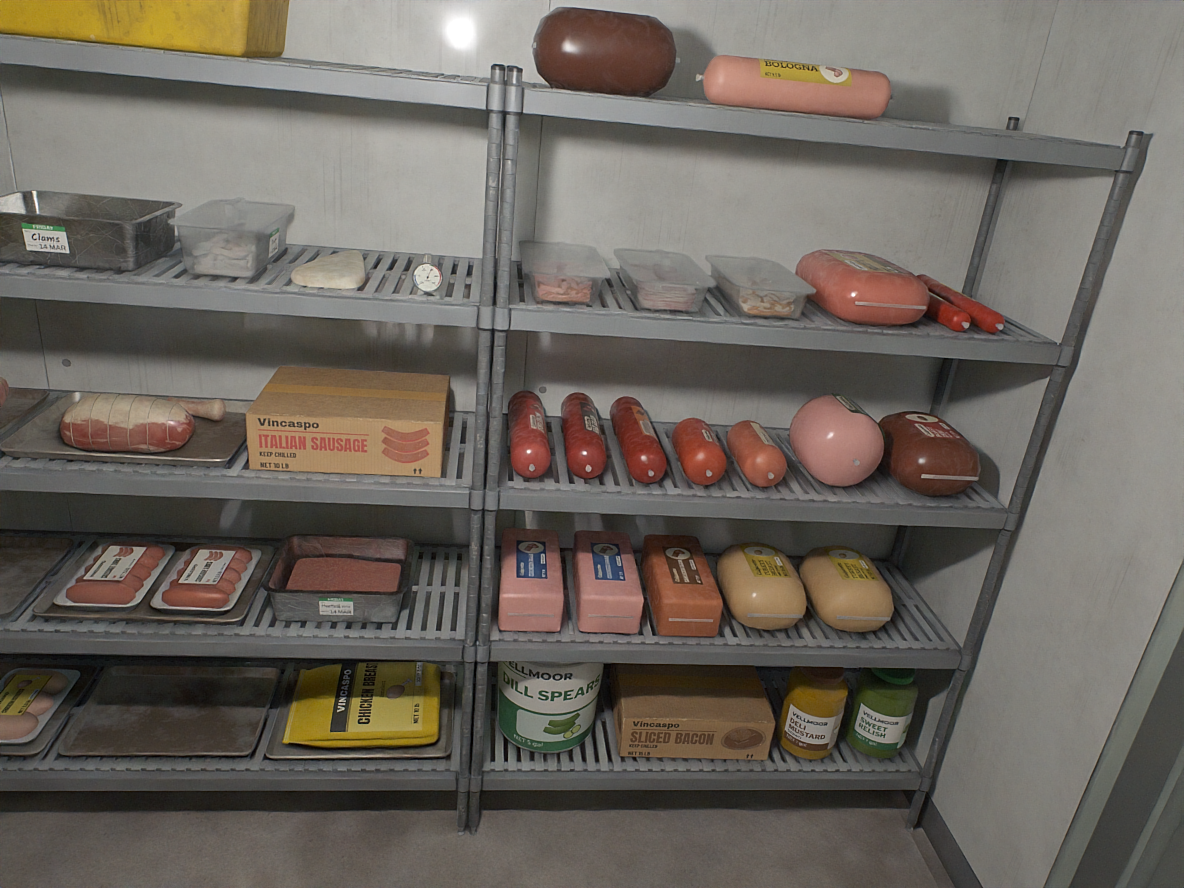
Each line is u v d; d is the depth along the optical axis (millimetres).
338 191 2003
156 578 2100
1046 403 1869
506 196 1585
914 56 2002
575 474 1904
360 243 2055
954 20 1979
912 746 2471
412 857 2144
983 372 2211
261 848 2126
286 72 1468
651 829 2293
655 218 2097
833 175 2095
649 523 2441
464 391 2230
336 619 1998
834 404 1982
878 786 2283
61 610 1953
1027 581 1993
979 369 2229
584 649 2014
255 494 1777
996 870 2055
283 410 1787
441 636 1999
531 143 2000
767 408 2331
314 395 1879
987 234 2153
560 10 1578
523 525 2406
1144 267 1683
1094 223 1830
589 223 2087
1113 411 1747
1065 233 1921
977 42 2003
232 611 2009
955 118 2068
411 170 2000
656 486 1922
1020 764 1985
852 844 2311
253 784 2083
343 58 1893
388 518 2358
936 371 2334
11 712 2112
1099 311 1802
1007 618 2061
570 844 2224
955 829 2234
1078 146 1646
